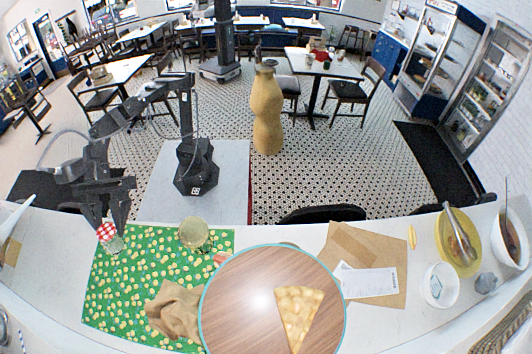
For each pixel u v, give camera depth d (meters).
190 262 0.483
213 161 0.896
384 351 0.329
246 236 0.537
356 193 1.710
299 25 2.815
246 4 3.323
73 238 0.480
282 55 3.687
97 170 0.290
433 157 2.046
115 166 1.830
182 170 0.757
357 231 0.544
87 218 0.295
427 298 0.359
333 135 2.184
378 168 1.903
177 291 0.405
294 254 0.359
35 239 0.444
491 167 1.487
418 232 0.537
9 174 1.667
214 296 0.307
